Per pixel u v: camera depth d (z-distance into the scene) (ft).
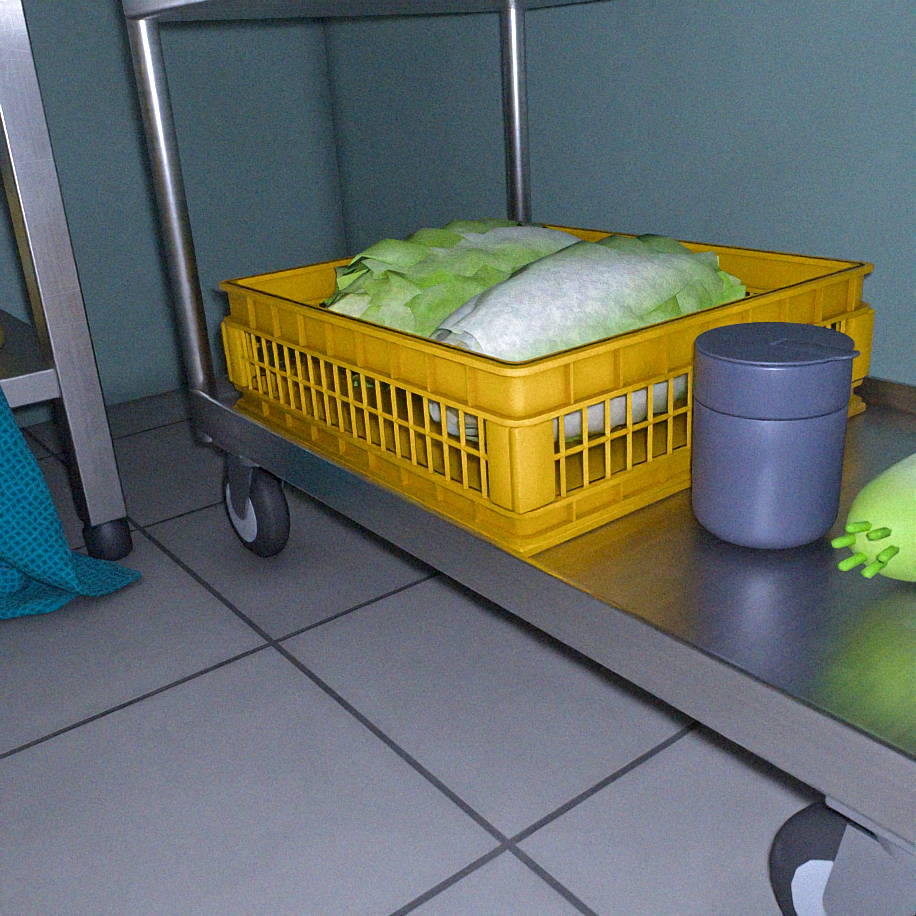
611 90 3.539
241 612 2.829
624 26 3.415
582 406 1.949
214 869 1.915
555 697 2.360
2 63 2.626
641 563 1.923
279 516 2.987
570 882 1.829
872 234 2.901
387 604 2.819
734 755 2.127
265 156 4.891
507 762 2.153
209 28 4.563
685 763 2.114
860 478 2.228
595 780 2.082
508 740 2.222
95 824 2.052
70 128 4.311
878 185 2.845
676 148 3.380
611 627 1.657
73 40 4.227
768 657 1.602
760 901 1.761
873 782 1.306
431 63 4.303
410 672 2.495
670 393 2.121
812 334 1.909
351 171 5.051
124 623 2.812
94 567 3.084
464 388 1.989
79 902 1.858
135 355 4.752
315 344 2.449
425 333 2.600
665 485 2.177
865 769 1.311
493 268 2.697
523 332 2.111
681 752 2.147
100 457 3.070
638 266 2.307
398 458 2.252
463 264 2.673
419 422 2.685
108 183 4.469
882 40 2.723
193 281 2.840
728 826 1.935
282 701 2.414
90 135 4.369
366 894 1.833
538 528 1.992
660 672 1.588
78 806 2.107
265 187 4.934
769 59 3.011
